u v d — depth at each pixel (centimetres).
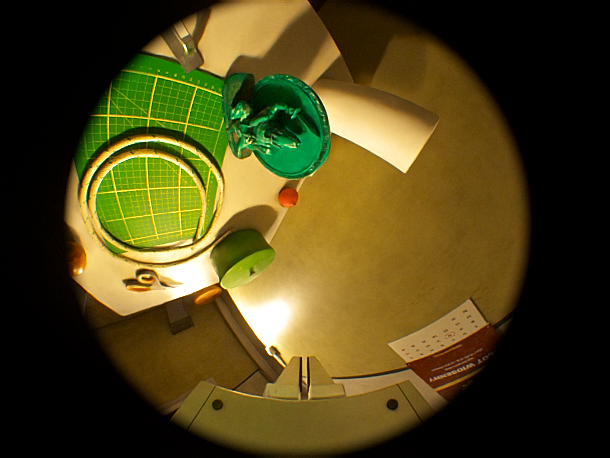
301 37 9.9
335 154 35.1
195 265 30.9
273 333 72.2
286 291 56.2
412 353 24.6
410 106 11.0
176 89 7.7
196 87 9.1
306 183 42.5
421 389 19.2
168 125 9.9
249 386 101.0
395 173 26.6
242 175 24.7
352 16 15.6
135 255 15.3
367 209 32.3
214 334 137.4
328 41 11.7
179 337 106.5
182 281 30.3
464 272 17.6
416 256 25.7
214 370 98.9
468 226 17.0
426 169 21.8
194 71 7.5
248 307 86.6
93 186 5.3
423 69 13.9
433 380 17.2
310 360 8.2
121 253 12.6
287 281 54.7
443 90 13.3
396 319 29.0
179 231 21.1
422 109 10.4
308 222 44.2
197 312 147.3
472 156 13.9
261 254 35.4
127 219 11.6
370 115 14.6
